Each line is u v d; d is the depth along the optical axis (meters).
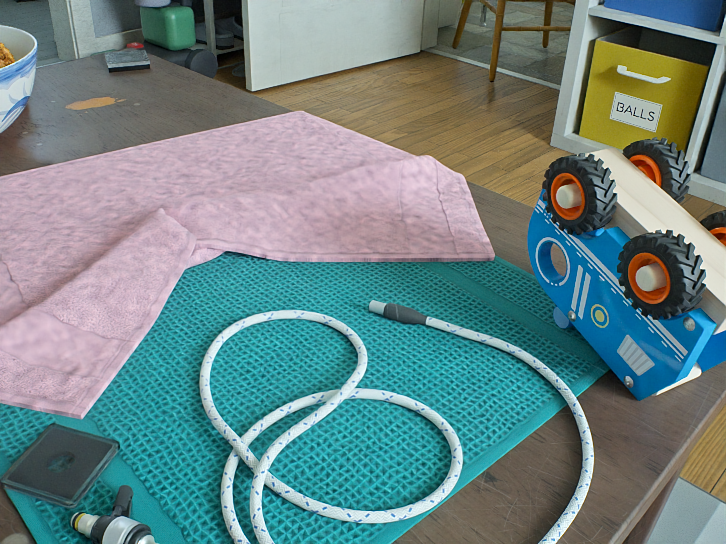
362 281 0.595
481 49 2.833
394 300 0.574
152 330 0.530
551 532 0.388
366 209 0.691
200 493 0.407
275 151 0.806
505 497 0.415
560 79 2.549
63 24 2.441
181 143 0.816
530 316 0.562
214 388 0.480
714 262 0.448
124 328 0.524
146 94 0.961
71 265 0.592
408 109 2.233
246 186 0.725
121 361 0.494
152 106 0.923
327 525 0.392
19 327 0.498
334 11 2.371
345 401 0.475
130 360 0.501
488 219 0.698
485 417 0.466
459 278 0.604
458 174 0.768
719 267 0.445
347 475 0.422
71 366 0.487
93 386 0.472
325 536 0.386
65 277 0.577
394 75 2.513
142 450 0.432
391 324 0.547
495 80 2.509
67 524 0.385
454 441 0.439
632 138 1.893
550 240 0.530
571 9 3.501
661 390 0.486
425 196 0.725
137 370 0.493
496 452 0.441
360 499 0.408
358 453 0.437
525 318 0.559
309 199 0.673
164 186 0.724
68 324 0.513
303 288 0.583
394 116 2.178
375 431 0.453
